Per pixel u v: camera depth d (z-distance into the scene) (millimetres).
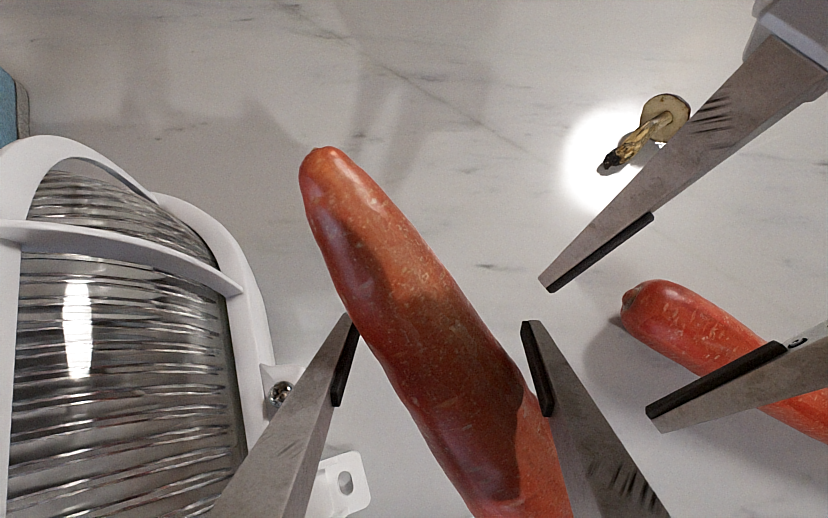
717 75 321
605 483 70
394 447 209
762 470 209
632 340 235
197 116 292
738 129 82
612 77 317
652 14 347
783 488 206
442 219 263
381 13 339
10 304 96
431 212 265
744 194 277
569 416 84
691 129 87
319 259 250
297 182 272
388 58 319
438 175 277
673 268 253
